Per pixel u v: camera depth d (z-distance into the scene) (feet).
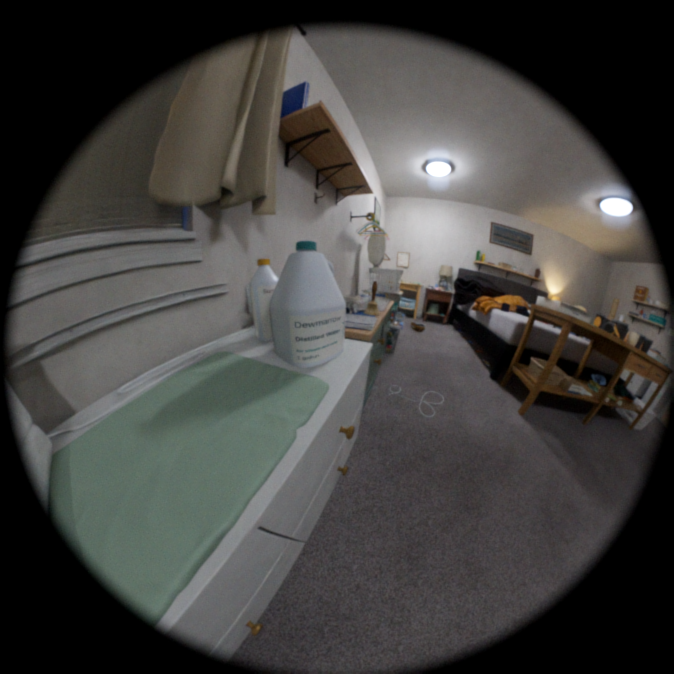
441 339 6.584
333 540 1.104
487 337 4.380
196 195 0.835
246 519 0.304
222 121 0.478
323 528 1.221
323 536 1.139
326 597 0.562
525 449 1.709
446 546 0.895
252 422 0.630
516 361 3.043
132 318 0.738
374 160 4.409
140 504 0.198
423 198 7.040
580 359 2.212
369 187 2.740
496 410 2.698
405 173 5.019
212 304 1.436
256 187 0.964
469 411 2.781
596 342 1.579
